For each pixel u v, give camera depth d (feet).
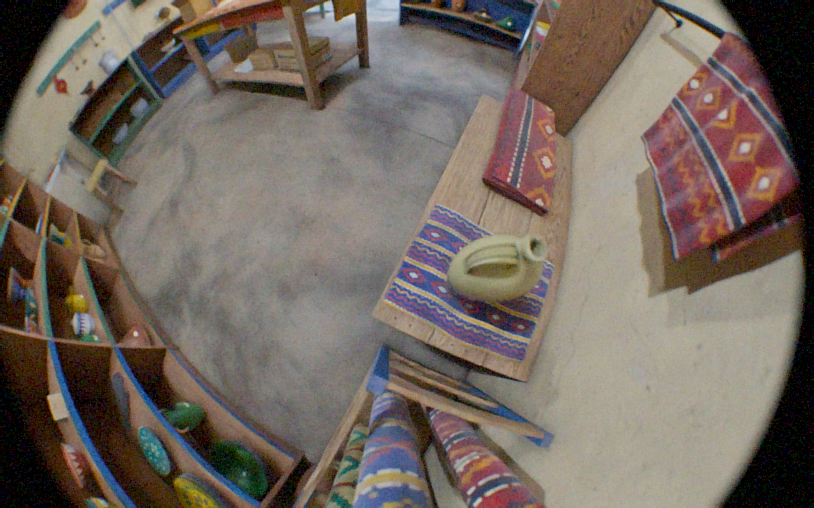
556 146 2.412
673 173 0.525
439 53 5.310
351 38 5.585
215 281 3.190
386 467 0.766
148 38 2.438
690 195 0.413
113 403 1.082
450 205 2.064
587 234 1.690
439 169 3.894
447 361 2.992
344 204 3.638
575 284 1.630
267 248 3.388
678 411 0.302
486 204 2.085
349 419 1.024
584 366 1.108
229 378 2.747
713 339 0.271
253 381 2.774
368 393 1.073
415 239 1.944
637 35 0.774
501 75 5.116
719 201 0.250
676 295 0.588
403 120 4.245
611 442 0.567
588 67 1.628
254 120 4.278
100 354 1.123
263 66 3.839
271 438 2.414
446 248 1.934
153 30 2.598
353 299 3.212
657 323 0.667
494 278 1.114
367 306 3.190
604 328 1.089
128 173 3.977
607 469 0.469
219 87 4.912
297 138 4.065
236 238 3.421
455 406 1.101
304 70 3.308
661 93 0.716
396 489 0.599
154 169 3.947
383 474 0.712
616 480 0.373
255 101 4.516
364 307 3.185
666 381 0.456
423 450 2.579
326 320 3.112
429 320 1.748
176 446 1.146
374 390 1.079
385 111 4.320
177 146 4.152
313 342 3.012
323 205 3.625
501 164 2.045
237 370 2.801
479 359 1.681
